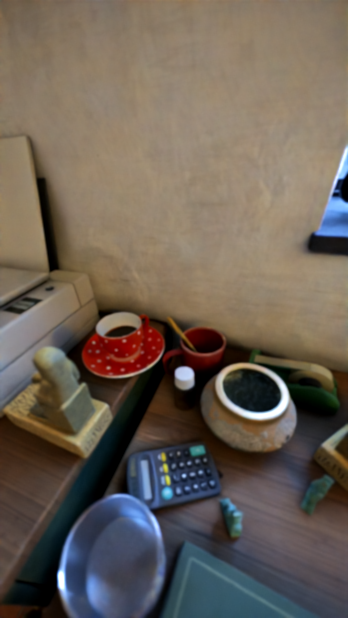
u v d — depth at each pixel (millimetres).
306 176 312
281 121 290
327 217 417
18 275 440
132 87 321
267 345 503
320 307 412
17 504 265
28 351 374
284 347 490
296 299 419
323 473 317
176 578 230
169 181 375
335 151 290
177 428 379
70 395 262
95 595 233
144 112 333
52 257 501
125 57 305
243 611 212
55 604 234
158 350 441
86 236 495
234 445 315
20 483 282
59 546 307
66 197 456
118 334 441
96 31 300
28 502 266
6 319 346
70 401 262
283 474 318
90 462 343
